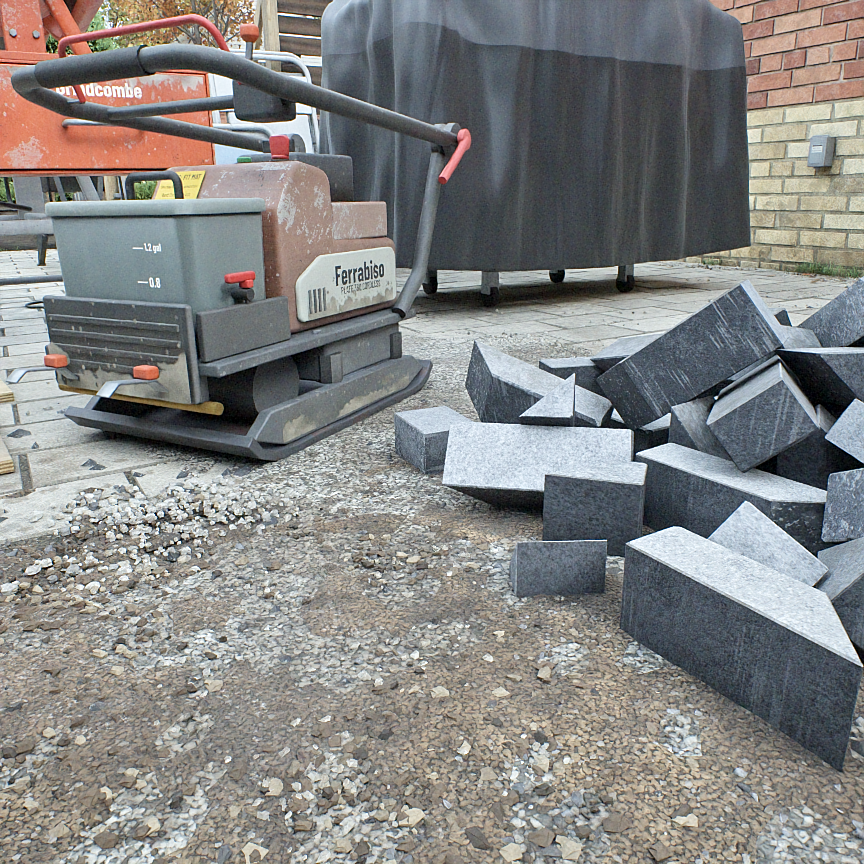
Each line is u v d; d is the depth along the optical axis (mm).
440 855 390
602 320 2079
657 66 2240
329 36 2167
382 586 668
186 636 598
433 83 1858
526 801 429
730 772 447
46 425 1180
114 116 1085
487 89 1990
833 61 2988
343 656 569
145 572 699
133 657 571
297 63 3056
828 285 2799
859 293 763
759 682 485
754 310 759
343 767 456
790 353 766
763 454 682
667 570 541
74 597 648
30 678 543
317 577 681
